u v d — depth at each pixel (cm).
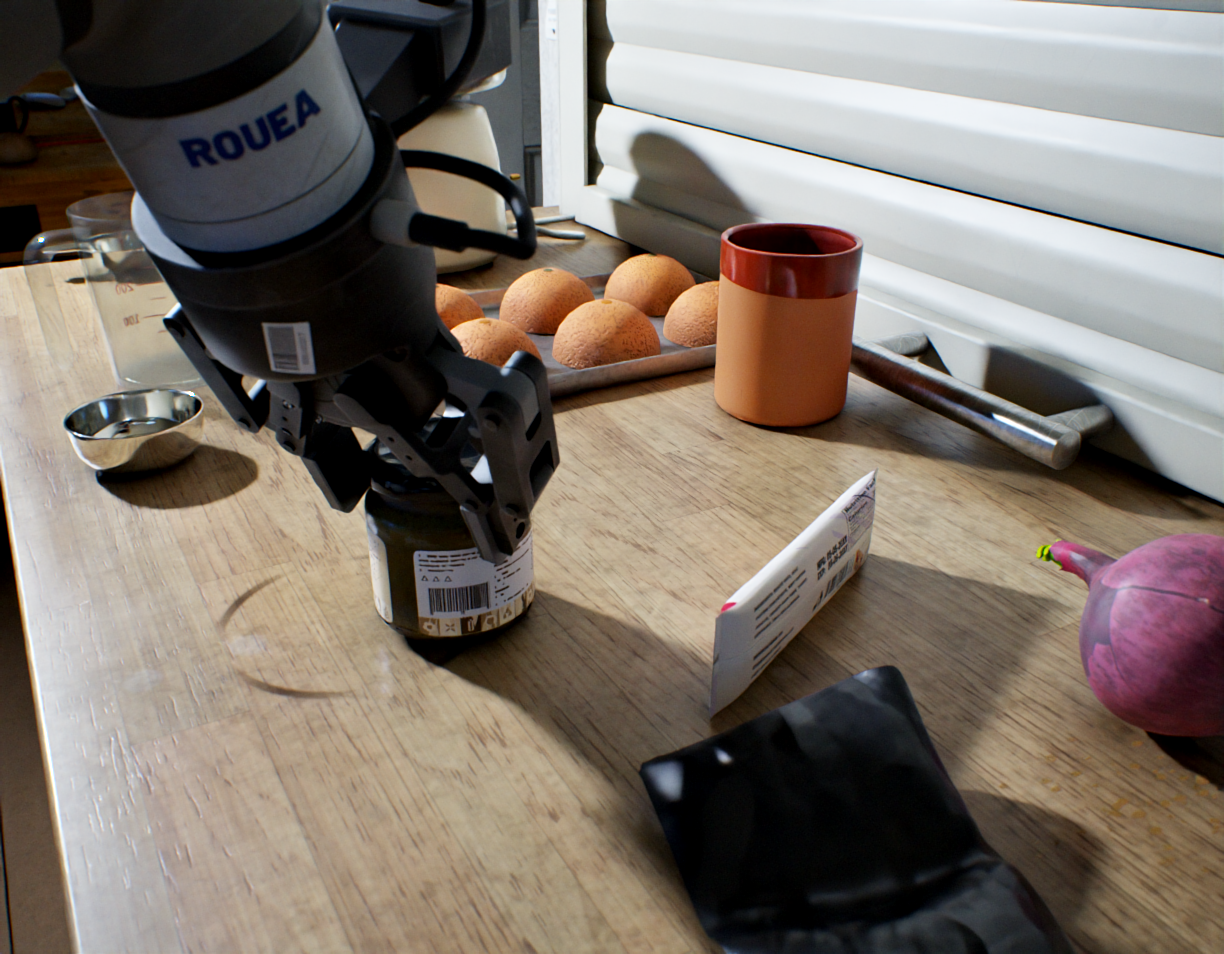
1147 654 36.8
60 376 72.1
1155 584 37.3
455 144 88.7
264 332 30.3
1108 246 60.2
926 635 45.8
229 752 39.1
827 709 36.1
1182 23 55.0
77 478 58.6
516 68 202.7
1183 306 56.6
